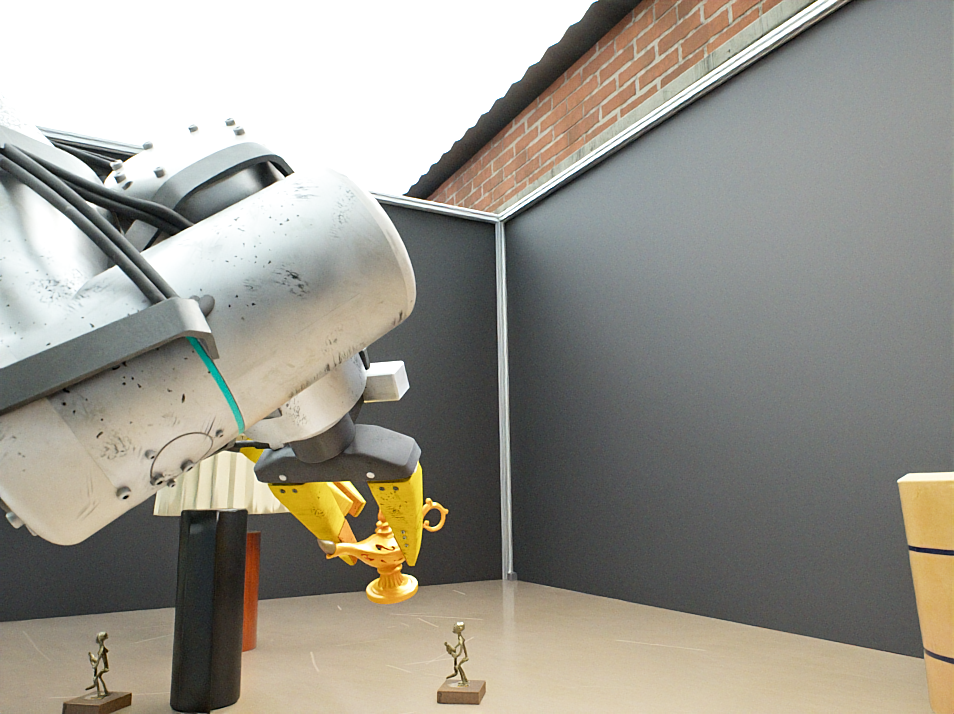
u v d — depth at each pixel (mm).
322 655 968
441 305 1802
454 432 1758
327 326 349
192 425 318
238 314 322
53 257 326
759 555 1123
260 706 741
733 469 1181
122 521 1382
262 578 1487
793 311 1103
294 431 478
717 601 1189
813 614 1034
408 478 542
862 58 1033
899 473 941
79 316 303
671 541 1292
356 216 355
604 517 1461
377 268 359
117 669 908
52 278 316
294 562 1523
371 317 368
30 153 343
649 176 1420
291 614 1296
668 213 1364
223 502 972
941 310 910
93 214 316
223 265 326
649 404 1370
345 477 542
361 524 1607
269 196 357
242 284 325
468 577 1710
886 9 1007
